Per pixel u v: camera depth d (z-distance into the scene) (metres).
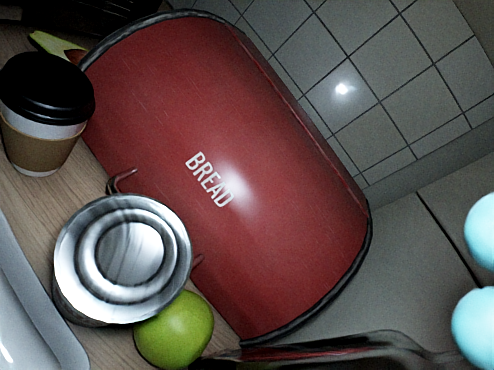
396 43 0.353
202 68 0.222
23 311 0.108
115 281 0.106
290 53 0.424
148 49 0.207
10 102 0.115
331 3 0.364
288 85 0.451
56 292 0.111
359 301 0.277
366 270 0.315
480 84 0.327
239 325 0.239
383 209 0.415
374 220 0.406
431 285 0.225
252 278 0.219
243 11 0.421
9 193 0.162
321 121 0.457
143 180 0.218
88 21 0.288
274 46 0.429
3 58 0.203
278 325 0.225
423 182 0.434
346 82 0.409
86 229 0.108
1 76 0.113
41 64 0.135
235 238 0.216
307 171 0.248
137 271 0.116
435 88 0.358
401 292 0.245
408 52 0.352
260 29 0.425
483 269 0.195
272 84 0.292
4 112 0.123
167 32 0.216
